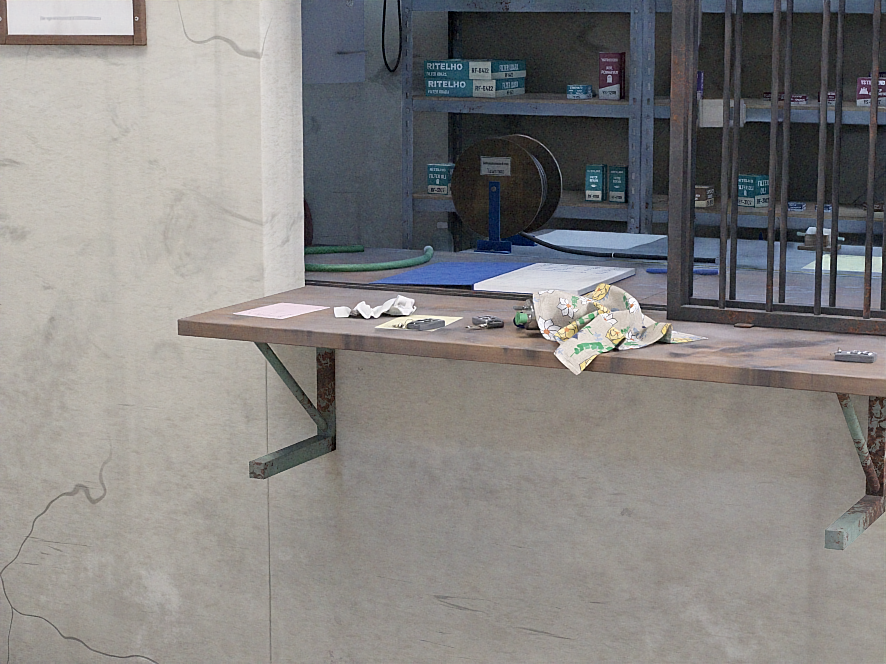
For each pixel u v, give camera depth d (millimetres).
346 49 4048
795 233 7016
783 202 3473
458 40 7461
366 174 7732
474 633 3683
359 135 7719
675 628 3503
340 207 7804
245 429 3837
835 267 3452
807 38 6893
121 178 3876
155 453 3939
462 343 3266
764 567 3413
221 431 3862
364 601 3777
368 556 3758
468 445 3629
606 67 6897
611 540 3532
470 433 3624
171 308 3870
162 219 3848
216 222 3795
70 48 3882
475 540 3652
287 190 3817
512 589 3634
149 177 3847
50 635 4126
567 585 3584
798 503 3369
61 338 3998
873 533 3319
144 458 3953
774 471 3379
